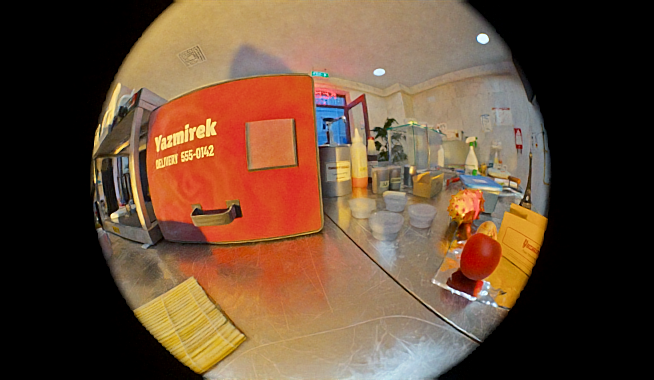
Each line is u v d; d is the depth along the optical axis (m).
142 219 0.093
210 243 0.185
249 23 0.629
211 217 0.154
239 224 0.201
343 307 0.091
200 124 0.155
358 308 0.087
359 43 1.212
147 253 0.074
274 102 0.194
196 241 0.173
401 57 1.338
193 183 0.162
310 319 0.079
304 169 0.225
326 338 0.057
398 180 0.496
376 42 1.128
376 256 0.163
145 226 0.097
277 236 0.225
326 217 0.317
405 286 0.098
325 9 0.614
